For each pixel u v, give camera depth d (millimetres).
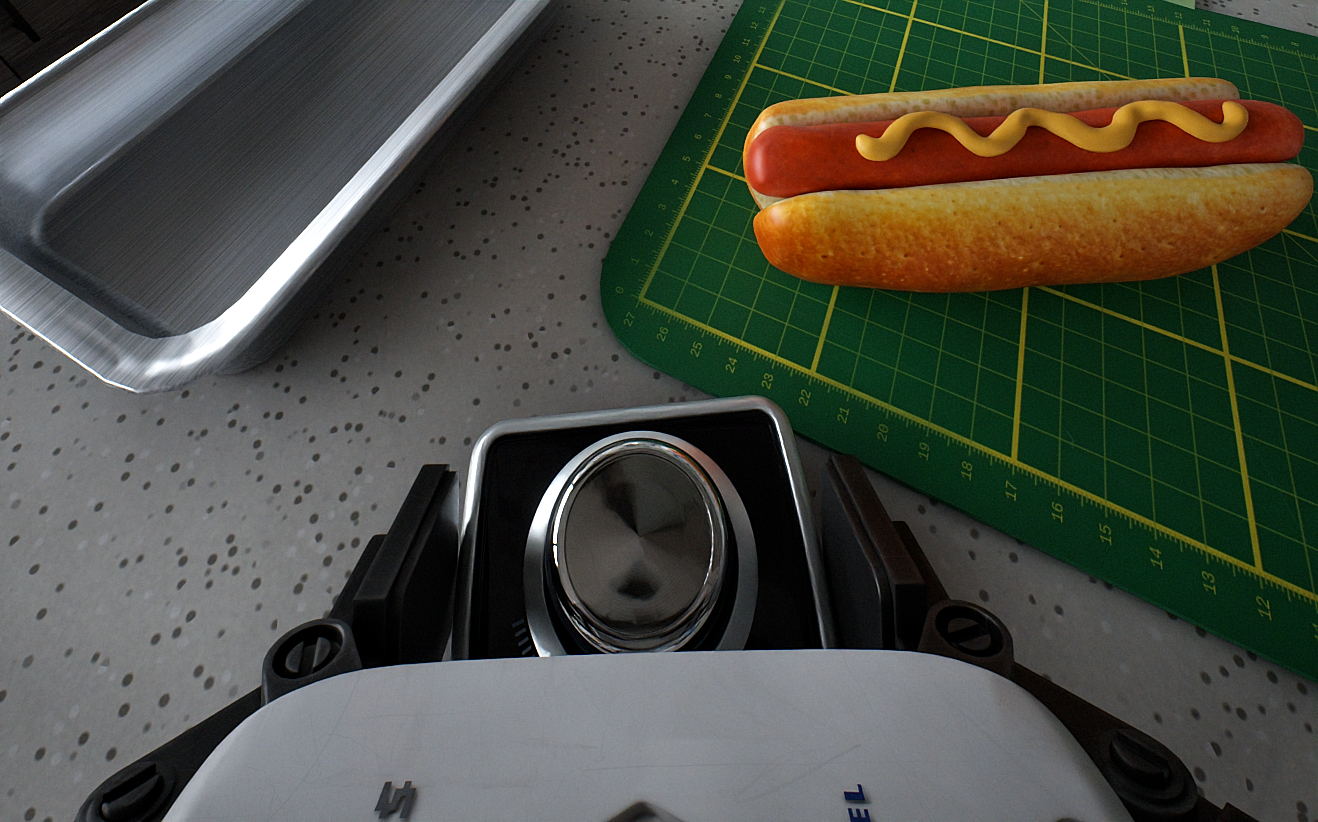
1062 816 69
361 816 69
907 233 176
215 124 250
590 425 164
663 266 209
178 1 251
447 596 140
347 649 105
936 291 183
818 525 164
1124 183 178
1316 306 199
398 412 183
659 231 217
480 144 246
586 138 248
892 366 188
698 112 252
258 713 80
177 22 252
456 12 293
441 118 211
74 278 206
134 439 178
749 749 74
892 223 175
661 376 189
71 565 160
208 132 247
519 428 163
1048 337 193
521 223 223
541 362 192
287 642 107
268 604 154
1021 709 80
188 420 181
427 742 76
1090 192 177
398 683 83
